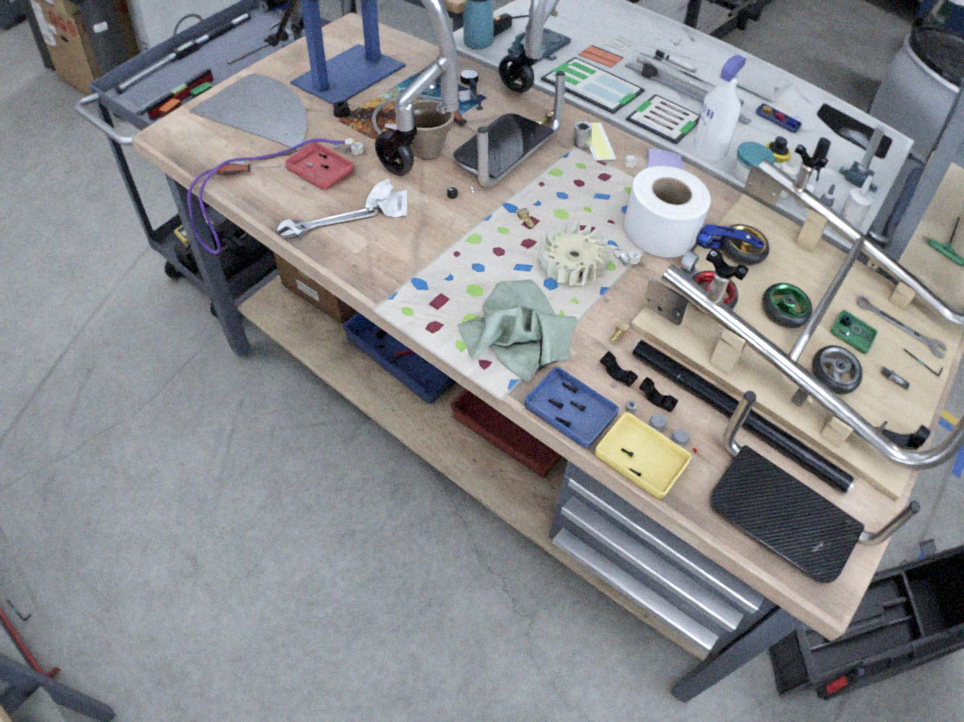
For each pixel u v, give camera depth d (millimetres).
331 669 1771
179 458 2119
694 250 1390
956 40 2049
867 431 1083
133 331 2402
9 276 2559
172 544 1954
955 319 1244
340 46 1850
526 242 1411
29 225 2732
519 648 1820
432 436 1929
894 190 2263
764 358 1142
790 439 1127
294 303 2187
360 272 1359
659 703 1729
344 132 1615
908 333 1281
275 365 2330
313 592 1895
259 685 1733
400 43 1858
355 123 1634
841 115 1742
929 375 1224
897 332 1284
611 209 1474
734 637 1324
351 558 1957
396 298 1322
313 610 1865
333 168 1533
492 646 1822
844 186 1564
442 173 1530
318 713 1700
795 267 1373
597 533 1343
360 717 1699
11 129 3175
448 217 1450
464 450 1907
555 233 1368
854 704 1695
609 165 1559
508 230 1430
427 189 1499
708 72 1822
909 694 1696
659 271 1377
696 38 1935
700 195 1354
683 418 1185
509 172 1526
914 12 4274
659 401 1196
